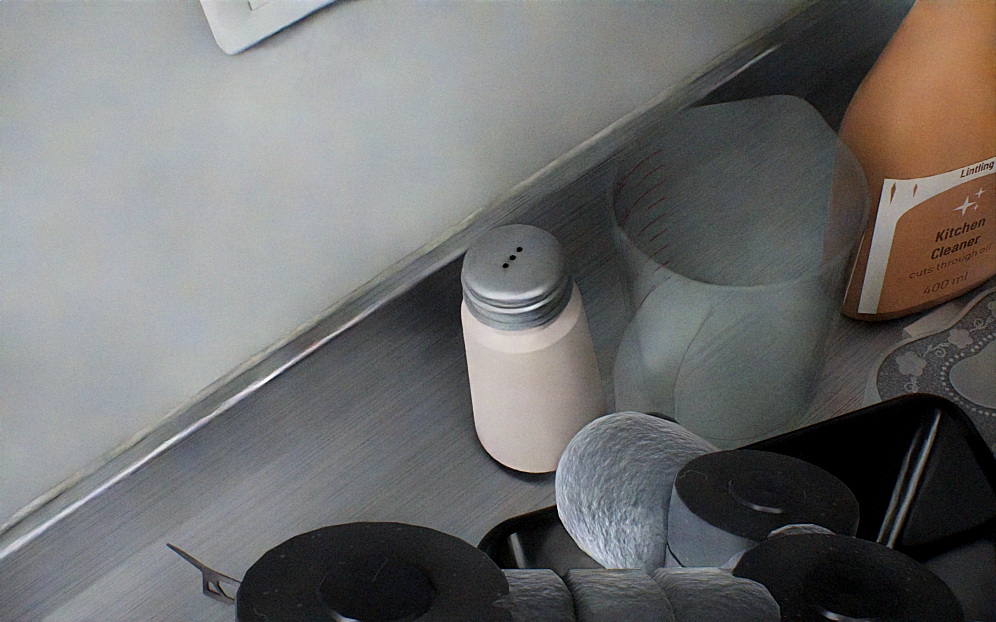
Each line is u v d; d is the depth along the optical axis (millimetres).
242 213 393
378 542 95
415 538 96
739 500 133
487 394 415
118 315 383
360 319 451
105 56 321
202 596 431
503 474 451
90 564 431
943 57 370
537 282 373
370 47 386
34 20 299
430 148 436
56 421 393
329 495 455
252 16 339
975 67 371
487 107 443
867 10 567
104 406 404
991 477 288
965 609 322
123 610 431
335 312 453
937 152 394
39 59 307
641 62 490
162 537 451
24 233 338
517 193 484
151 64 333
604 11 454
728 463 143
